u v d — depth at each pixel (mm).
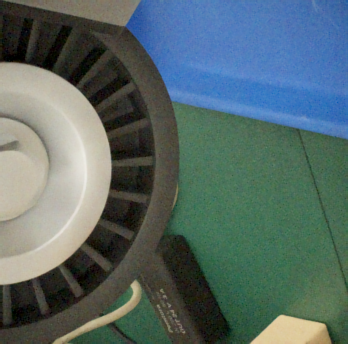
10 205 116
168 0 546
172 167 130
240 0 498
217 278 681
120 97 125
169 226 694
